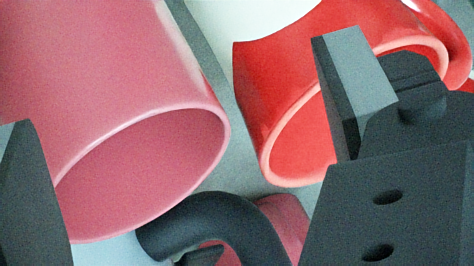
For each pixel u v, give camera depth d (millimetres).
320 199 102
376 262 89
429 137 122
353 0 514
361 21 507
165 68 462
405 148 121
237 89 535
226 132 489
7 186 148
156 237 634
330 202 101
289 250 759
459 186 97
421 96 128
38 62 461
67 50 459
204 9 547
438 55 533
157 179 520
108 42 460
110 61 457
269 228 615
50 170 452
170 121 522
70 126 450
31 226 155
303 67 503
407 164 104
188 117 515
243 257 612
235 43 530
